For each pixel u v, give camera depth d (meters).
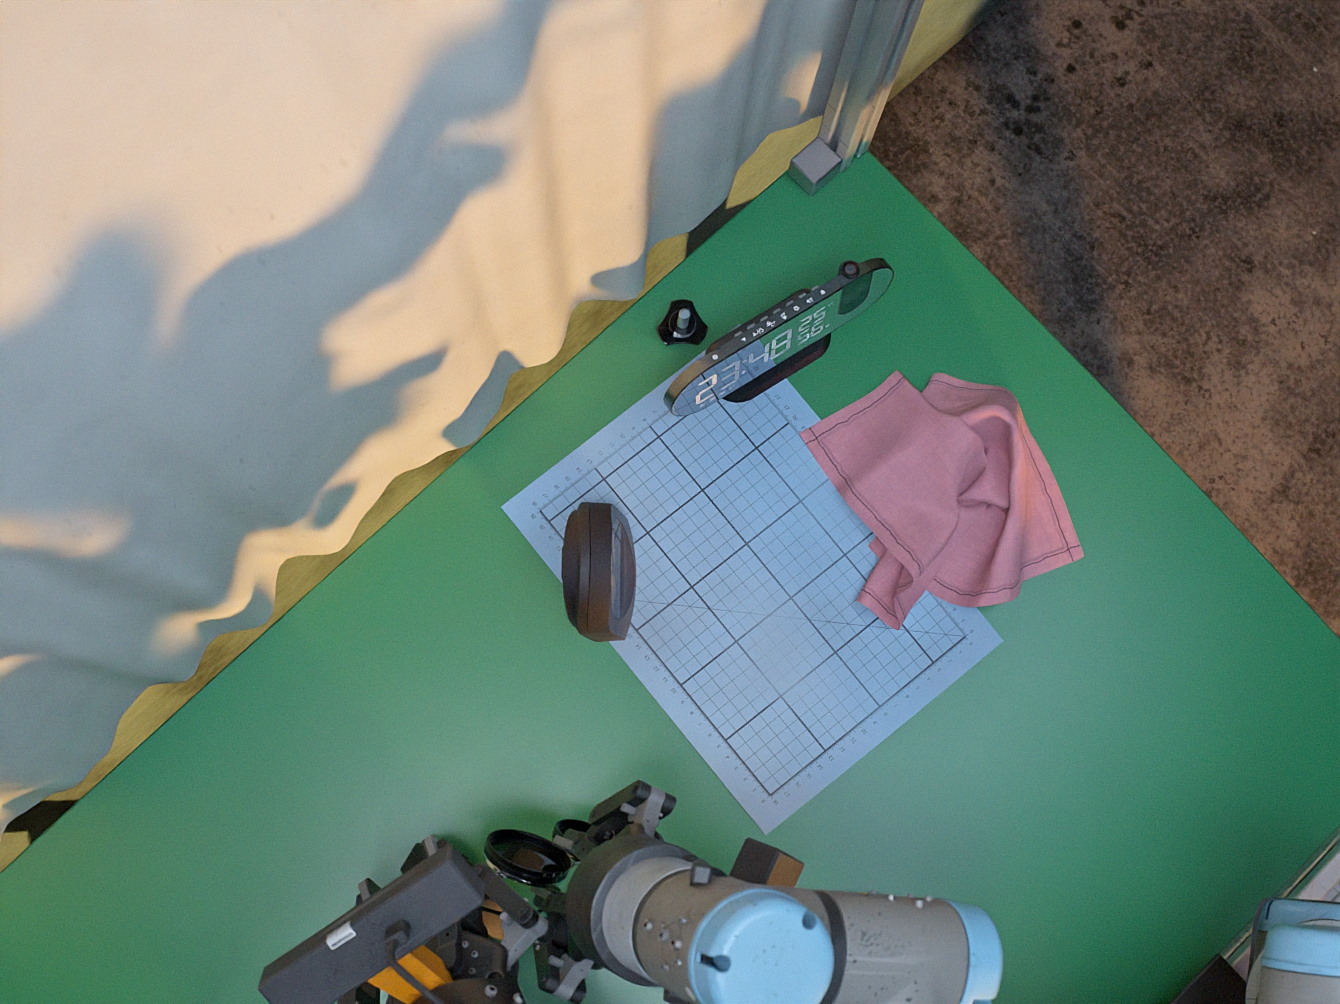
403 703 1.164
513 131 0.769
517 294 1.021
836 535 1.182
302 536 1.098
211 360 0.759
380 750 1.158
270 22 0.533
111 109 0.522
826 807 1.151
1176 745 1.158
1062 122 2.004
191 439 0.796
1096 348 1.953
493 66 0.693
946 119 2.004
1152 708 1.162
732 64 0.958
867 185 1.230
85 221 0.570
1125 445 1.196
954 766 1.156
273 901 1.139
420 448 1.145
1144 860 1.143
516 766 1.156
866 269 1.133
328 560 1.775
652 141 0.986
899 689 1.162
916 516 1.155
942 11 1.828
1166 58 2.020
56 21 0.459
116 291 0.626
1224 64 2.020
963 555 1.180
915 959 0.746
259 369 0.816
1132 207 1.985
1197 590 1.177
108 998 1.126
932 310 1.213
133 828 1.148
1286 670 1.167
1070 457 1.194
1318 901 0.927
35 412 0.656
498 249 0.930
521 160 0.810
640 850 0.834
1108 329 1.957
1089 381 1.204
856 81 1.101
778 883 0.913
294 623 1.173
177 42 0.507
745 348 1.119
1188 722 1.160
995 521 1.185
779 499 1.186
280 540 1.106
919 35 1.841
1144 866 1.143
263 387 0.841
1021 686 1.165
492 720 1.162
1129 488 1.190
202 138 0.576
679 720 1.159
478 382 1.096
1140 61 2.019
